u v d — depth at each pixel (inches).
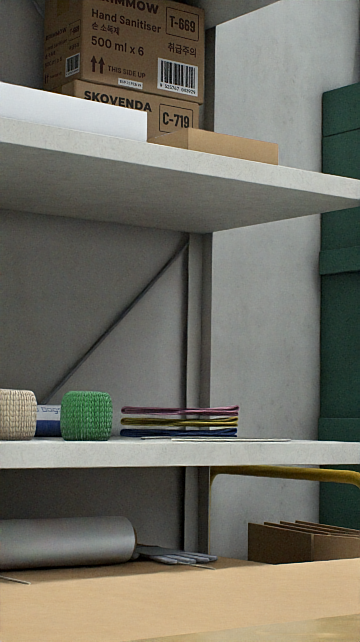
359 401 99.86
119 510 91.40
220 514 96.97
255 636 12.76
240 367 98.94
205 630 13.27
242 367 99.06
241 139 77.49
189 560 75.36
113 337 91.87
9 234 87.12
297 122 103.97
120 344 92.21
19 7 88.56
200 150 75.57
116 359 91.93
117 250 92.49
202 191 78.13
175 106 88.46
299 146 103.96
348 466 100.42
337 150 103.66
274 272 101.59
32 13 89.18
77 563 72.82
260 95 101.68
